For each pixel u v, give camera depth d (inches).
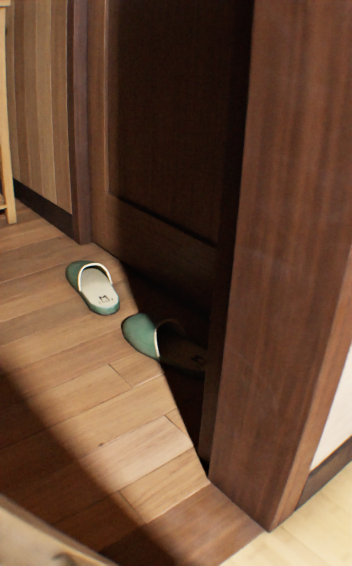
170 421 31.50
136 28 38.07
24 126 59.41
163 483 26.88
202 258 40.22
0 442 28.65
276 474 21.63
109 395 33.47
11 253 52.99
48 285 46.94
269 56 14.78
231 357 21.72
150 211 45.09
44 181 58.82
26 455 27.95
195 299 42.84
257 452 22.34
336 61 12.88
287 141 15.49
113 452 28.80
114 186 49.00
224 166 19.45
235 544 23.19
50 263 51.11
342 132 13.67
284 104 15.04
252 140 16.72
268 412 20.75
